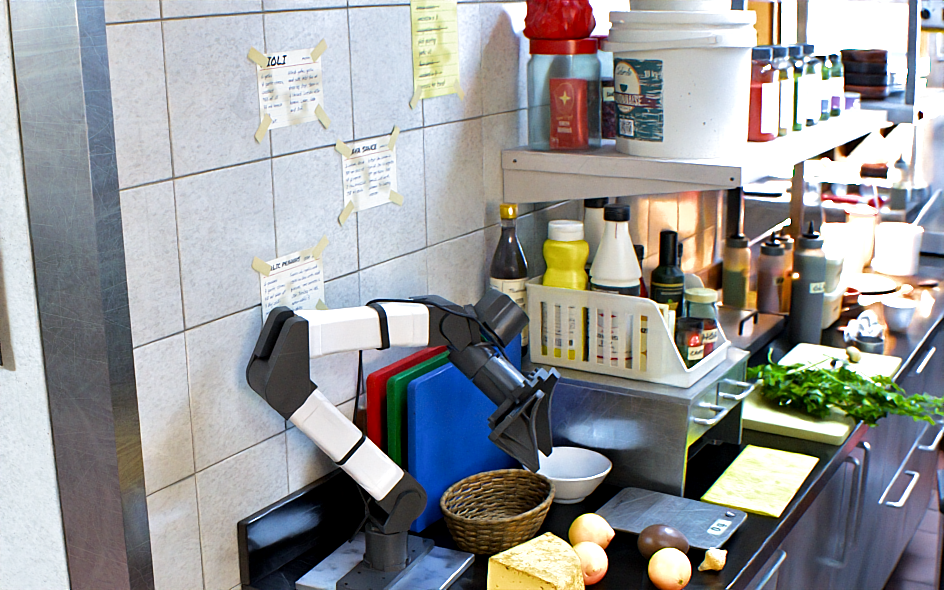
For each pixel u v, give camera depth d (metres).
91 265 1.491
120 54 1.448
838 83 2.581
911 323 2.867
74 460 1.626
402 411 1.886
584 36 2.068
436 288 2.089
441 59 1.982
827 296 2.819
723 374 2.016
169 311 1.594
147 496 1.629
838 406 2.186
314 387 1.635
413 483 1.722
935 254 4.676
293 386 1.613
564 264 2.049
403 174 1.953
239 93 1.622
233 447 1.743
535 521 1.838
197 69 1.553
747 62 1.960
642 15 1.942
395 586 1.733
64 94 1.435
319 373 1.870
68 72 1.419
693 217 3.017
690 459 2.130
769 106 2.160
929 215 4.429
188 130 1.560
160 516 1.651
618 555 1.795
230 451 1.740
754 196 4.730
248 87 1.633
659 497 1.940
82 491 1.634
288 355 1.598
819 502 2.242
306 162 1.757
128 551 1.613
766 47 2.174
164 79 1.511
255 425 1.773
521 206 2.279
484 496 1.971
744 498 1.939
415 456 1.867
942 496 2.982
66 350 1.571
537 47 2.085
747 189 4.843
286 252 1.757
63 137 1.458
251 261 1.702
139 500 1.612
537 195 2.167
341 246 1.857
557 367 2.103
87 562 1.674
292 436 1.845
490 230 2.201
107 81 1.438
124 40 1.448
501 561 1.585
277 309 1.657
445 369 1.891
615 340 2.029
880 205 4.373
